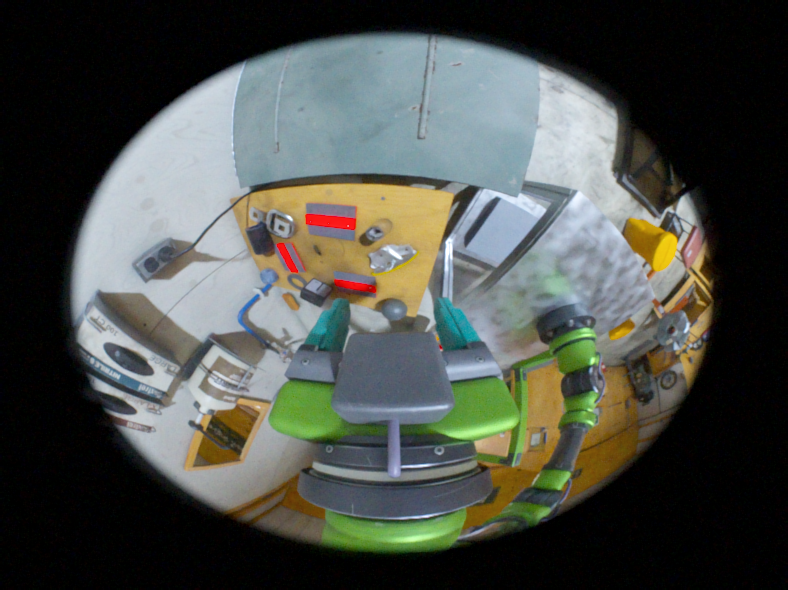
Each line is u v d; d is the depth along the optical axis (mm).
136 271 97
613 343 1411
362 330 1081
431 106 101
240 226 340
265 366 574
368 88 81
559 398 1219
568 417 140
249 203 279
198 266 266
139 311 120
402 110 113
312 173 212
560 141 349
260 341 511
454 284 1451
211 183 202
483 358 71
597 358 194
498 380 58
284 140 159
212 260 302
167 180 94
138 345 88
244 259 408
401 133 145
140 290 122
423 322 683
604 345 1511
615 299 232
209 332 322
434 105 98
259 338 499
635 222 378
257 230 292
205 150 124
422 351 54
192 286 260
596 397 134
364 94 91
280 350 526
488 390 54
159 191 92
